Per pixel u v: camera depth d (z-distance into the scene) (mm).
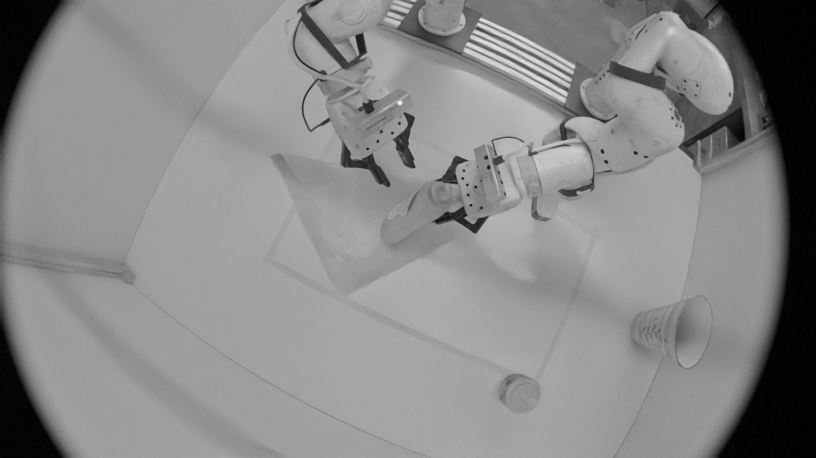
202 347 714
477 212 619
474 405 739
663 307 652
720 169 743
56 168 450
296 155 832
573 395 739
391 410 737
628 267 794
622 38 1759
